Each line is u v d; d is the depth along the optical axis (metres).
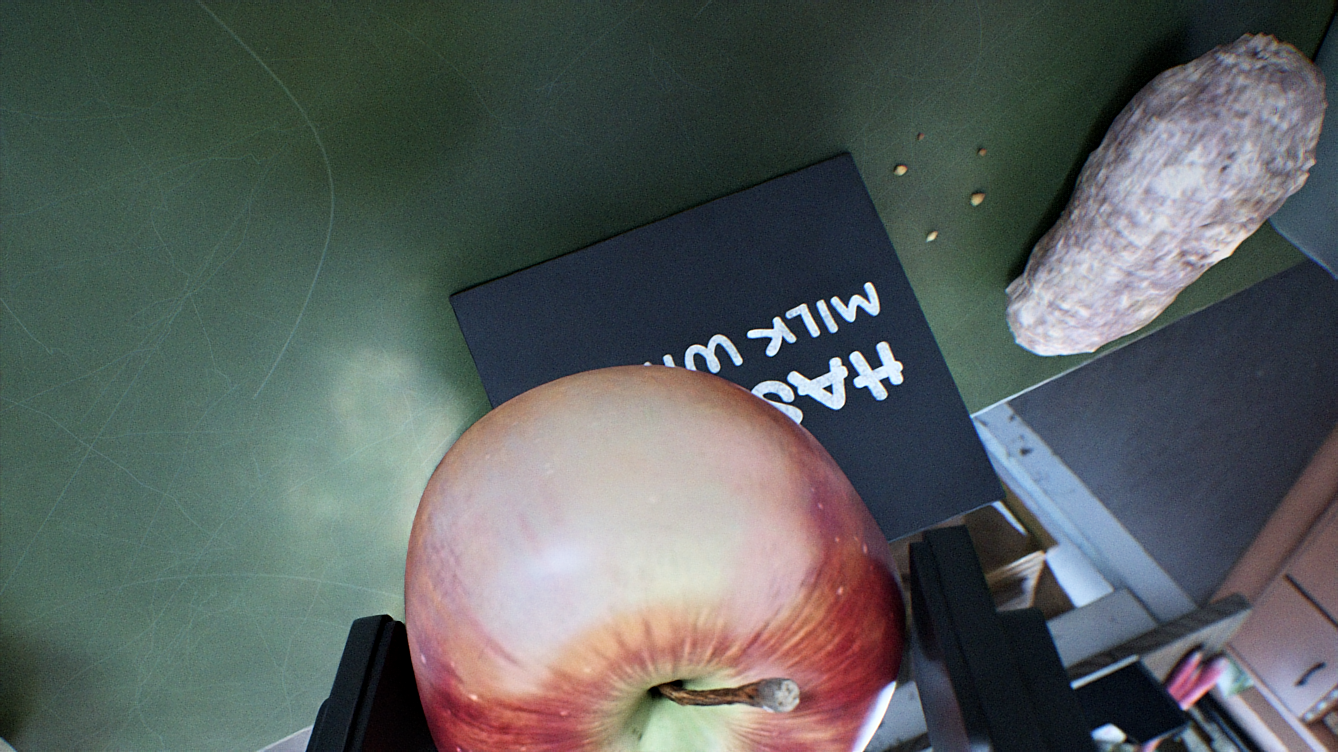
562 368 0.210
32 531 0.226
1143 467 2.497
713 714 0.133
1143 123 0.218
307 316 0.205
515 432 0.129
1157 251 0.227
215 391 0.212
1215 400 2.339
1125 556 1.285
